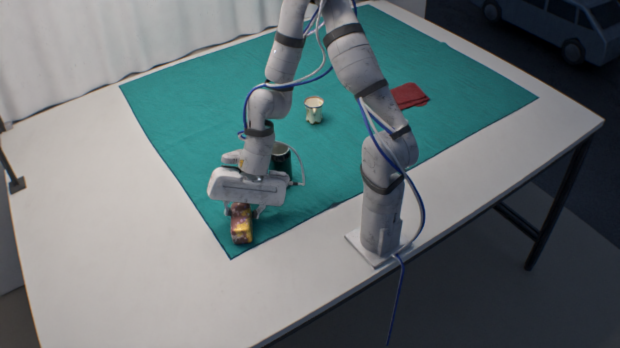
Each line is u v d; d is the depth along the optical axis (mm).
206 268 1150
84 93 1791
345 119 1575
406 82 1736
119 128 1603
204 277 1130
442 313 2010
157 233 1239
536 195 2508
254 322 1034
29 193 1375
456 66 1816
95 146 1534
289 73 1071
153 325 1032
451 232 1269
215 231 1233
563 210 2412
